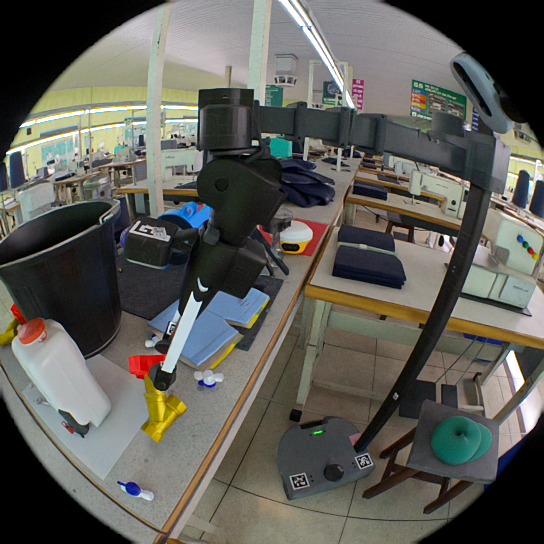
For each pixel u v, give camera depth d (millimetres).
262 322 589
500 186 313
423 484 767
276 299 674
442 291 471
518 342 560
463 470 466
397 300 694
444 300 466
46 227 459
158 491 253
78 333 392
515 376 1214
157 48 571
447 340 1133
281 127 267
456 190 1579
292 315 745
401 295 717
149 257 221
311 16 1140
